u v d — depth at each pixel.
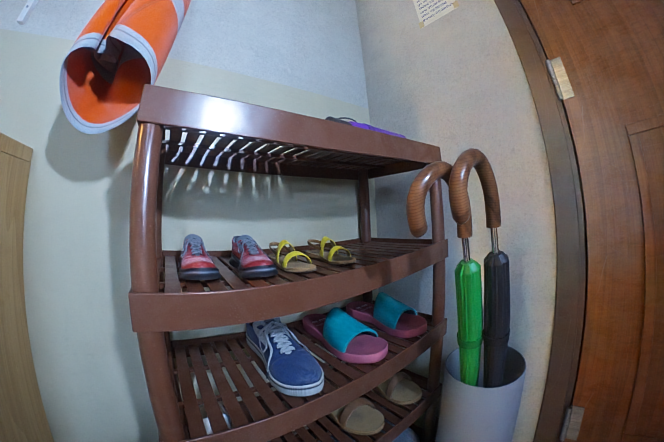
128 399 0.254
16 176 0.227
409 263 0.422
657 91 0.205
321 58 0.826
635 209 0.229
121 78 0.313
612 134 0.285
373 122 0.878
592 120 0.322
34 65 0.299
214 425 0.178
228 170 0.546
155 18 0.284
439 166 0.302
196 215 0.486
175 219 0.456
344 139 0.393
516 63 0.475
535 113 0.433
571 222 0.330
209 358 0.340
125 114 0.288
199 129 0.264
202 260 0.291
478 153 0.289
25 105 0.281
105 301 0.312
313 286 0.299
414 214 0.280
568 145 0.363
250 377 0.301
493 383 0.254
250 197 0.574
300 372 0.281
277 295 0.267
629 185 0.246
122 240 0.373
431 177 0.292
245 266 0.328
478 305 0.292
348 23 0.974
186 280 0.281
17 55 0.270
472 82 0.579
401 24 0.809
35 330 0.197
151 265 0.199
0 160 0.185
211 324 0.211
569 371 0.231
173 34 0.335
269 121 0.322
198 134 0.375
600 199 0.293
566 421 0.181
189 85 0.539
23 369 0.135
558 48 0.385
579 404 0.185
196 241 0.345
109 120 0.284
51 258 0.267
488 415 0.229
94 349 0.259
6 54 0.251
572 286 0.294
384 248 0.573
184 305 0.202
